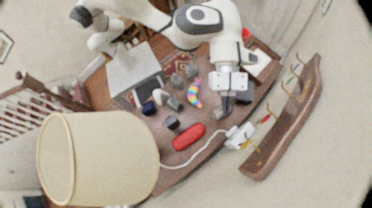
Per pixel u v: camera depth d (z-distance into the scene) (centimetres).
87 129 13.4
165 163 48.9
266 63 57.1
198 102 53.2
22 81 44.2
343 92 5.1
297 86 18.1
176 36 27.4
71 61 140.7
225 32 22.9
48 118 11.8
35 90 61.5
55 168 13.7
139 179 18.1
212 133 50.5
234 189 14.6
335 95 6.5
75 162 9.5
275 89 48.5
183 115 55.0
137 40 178.8
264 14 118.2
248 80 52.1
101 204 12.5
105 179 12.4
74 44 126.5
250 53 24.0
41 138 11.7
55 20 77.3
